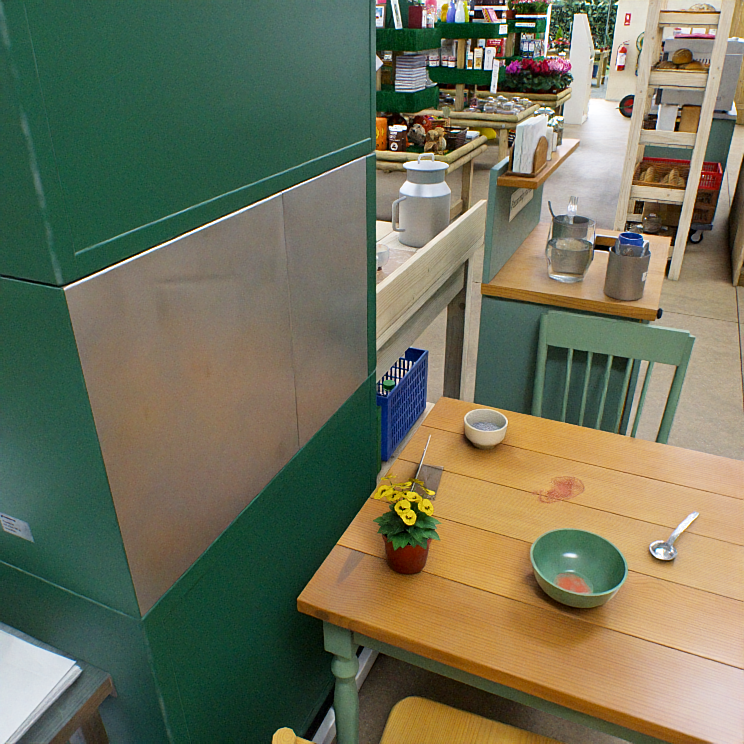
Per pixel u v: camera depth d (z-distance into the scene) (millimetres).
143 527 868
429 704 1234
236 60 859
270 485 1165
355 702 1227
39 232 652
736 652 982
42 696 847
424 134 5126
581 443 1461
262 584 1213
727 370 3313
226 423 1001
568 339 1745
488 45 8211
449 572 1131
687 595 1081
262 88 923
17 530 930
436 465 1395
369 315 1422
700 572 1125
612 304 1694
